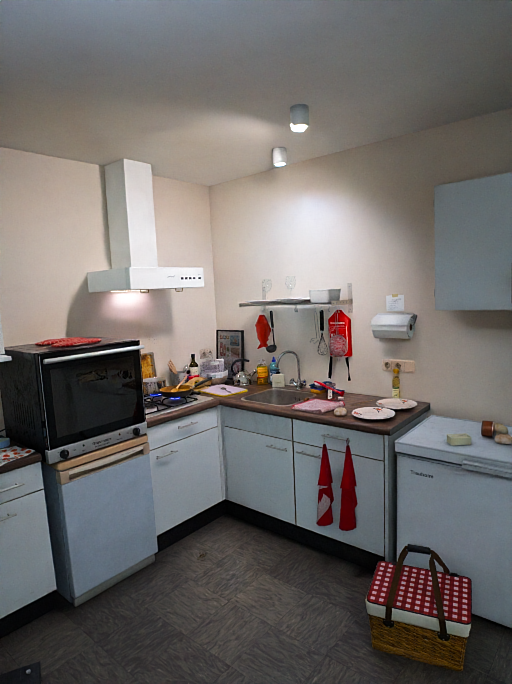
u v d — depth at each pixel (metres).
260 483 2.985
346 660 1.937
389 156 2.744
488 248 2.153
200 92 1.980
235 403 3.026
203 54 1.656
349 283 3.027
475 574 2.092
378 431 2.355
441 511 2.167
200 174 3.382
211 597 2.399
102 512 2.423
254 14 1.422
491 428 2.227
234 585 2.492
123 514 2.527
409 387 2.843
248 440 3.009
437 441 2.243
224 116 2.272
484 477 2.017
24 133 2.340
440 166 2.558
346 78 1.906
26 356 2.204
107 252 3.077
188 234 3.627
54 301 2.806
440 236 2.293
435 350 2.708
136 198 2.960
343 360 3.133
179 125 2.364
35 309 2.717
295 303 3.014
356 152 2.881
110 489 2.457
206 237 3.780
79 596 2.336
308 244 3.204
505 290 2.127
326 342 3.205
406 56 1.731
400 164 2.706
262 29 1.510
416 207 2.677
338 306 3.107
